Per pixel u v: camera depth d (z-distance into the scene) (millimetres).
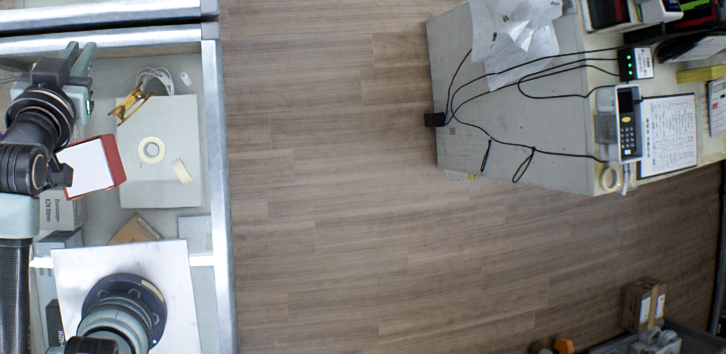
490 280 1790
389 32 1899
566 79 1040
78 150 839
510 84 1295
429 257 1803
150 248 909
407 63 1886
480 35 1387
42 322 1200
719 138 940
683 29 844
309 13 1905
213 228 922
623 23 857
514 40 1093
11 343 337
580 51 980
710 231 1794
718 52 909
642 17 810
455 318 1773
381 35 1898
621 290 1772
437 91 1828
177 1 969
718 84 918
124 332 710
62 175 475
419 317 1775
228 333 899
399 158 1846
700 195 1818
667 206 1815
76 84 470
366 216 1822
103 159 837
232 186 1834
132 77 1273
